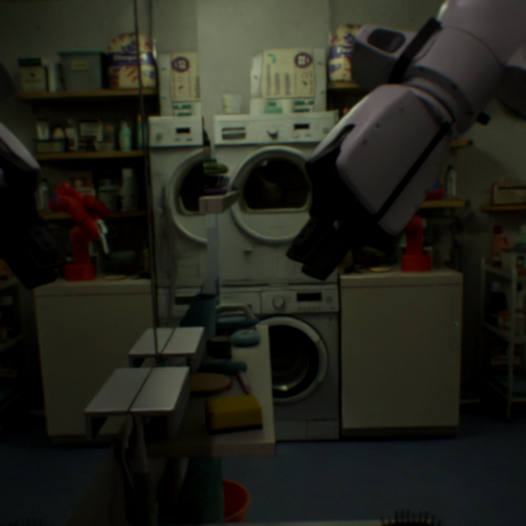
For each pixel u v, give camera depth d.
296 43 3.261
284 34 3.254
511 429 3.047
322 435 2.964
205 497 1.216
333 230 0.468
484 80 0.479
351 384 2.882
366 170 0.464
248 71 3.289
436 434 2.971
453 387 2.879
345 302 2.812
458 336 2.797
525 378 3.392
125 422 0.722
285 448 2.910
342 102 3.312
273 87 3.057
